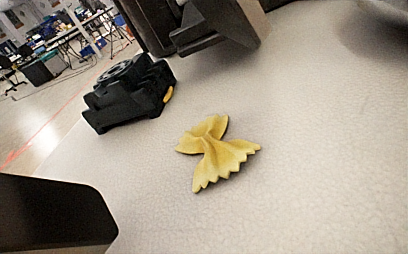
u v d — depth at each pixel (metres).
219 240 0.070
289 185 0.074
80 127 0.193
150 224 0.086
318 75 0.112
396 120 0.076
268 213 0.070
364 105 0.086
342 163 0.072
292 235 0.063
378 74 0.095
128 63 0.157
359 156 0.072
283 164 0.081
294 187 0.073
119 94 0.143
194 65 0.192
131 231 0.087
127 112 0.150
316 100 0.099
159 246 0.077
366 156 0.071
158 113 0.148
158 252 0.076
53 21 15.938
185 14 0.186
